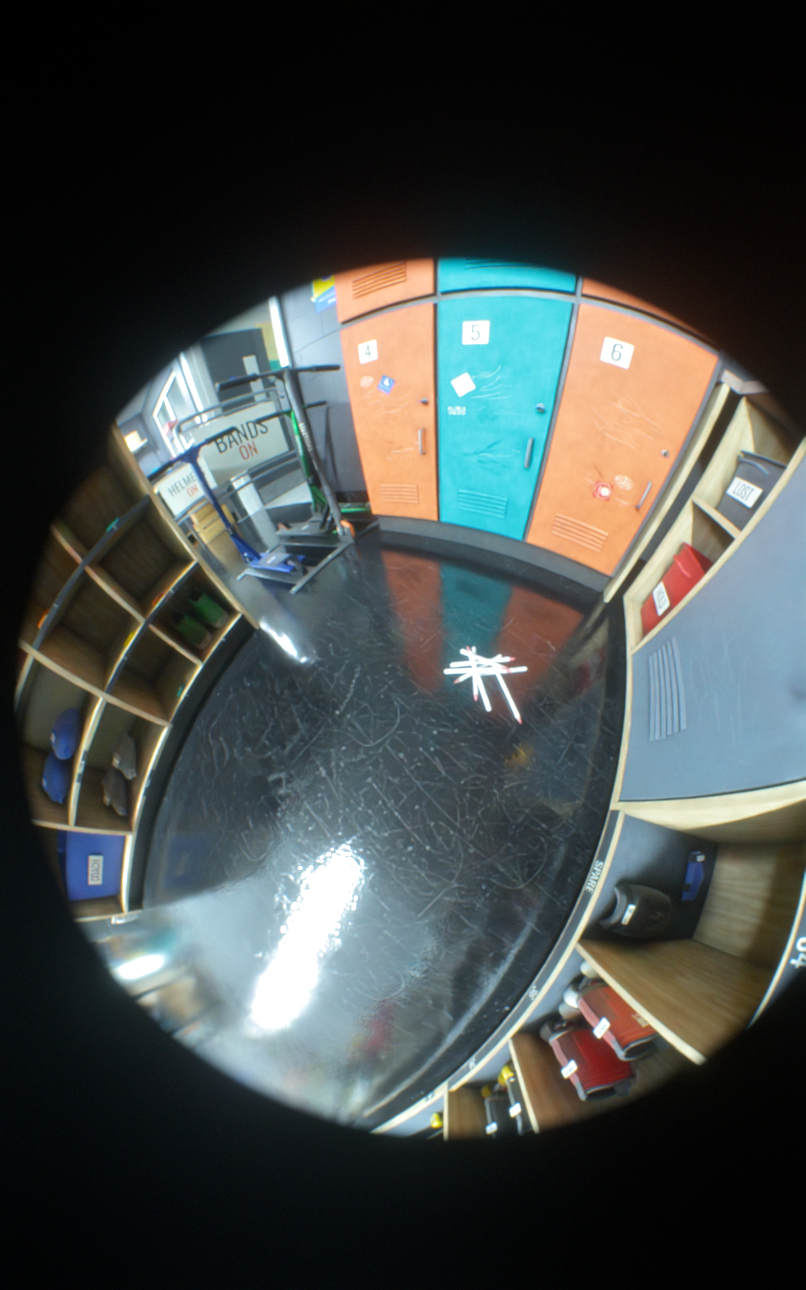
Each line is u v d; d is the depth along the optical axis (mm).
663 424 164
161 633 316
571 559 695
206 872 319
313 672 591
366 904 361
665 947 193
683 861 310
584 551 627
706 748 215
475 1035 189
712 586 245
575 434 314
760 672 139
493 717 548
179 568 348
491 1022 212
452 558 813
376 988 258
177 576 322
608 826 371
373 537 901
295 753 495
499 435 396
